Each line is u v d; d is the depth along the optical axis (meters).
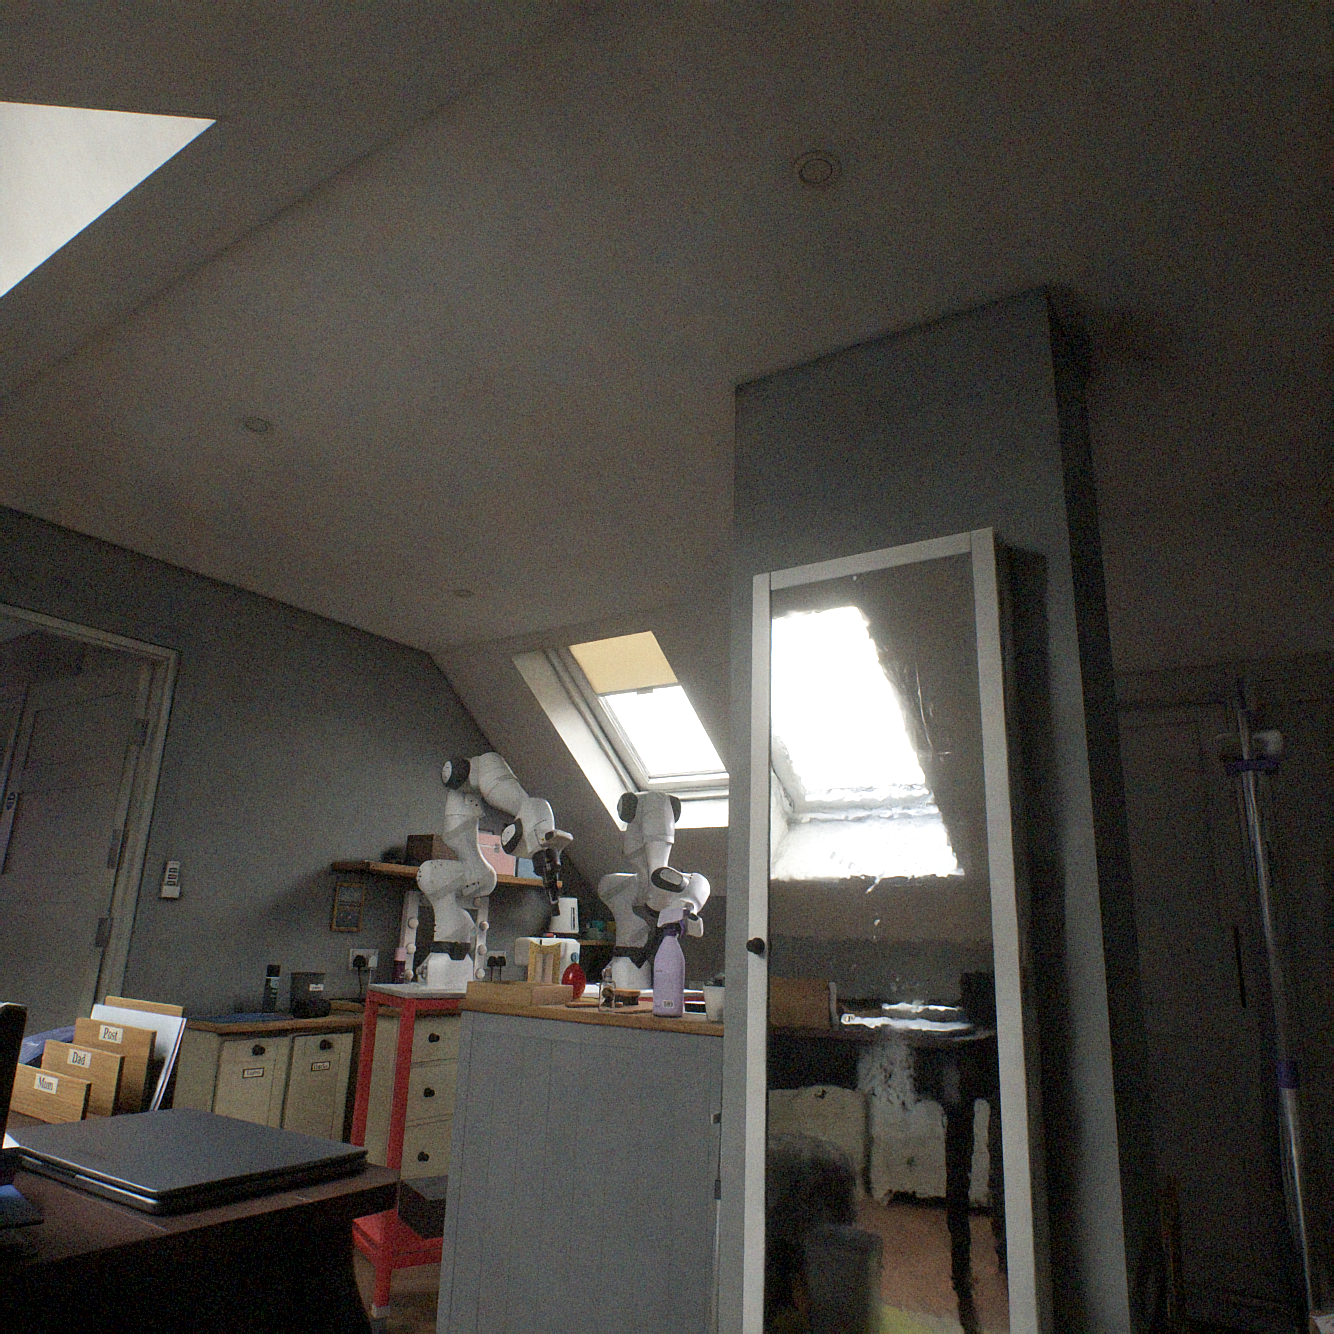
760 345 2.078
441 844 4.114
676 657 3.902
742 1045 1.817
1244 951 2.797
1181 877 2.946
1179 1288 1.880
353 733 4.068
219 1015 3.319
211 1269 0.763
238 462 2.680
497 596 3.699
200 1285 0.754
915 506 1.893
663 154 1.572
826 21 1.327
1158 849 3.002
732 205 1.679
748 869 1.904
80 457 2.673
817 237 1.749
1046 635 1.683
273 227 1.762
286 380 2.266
